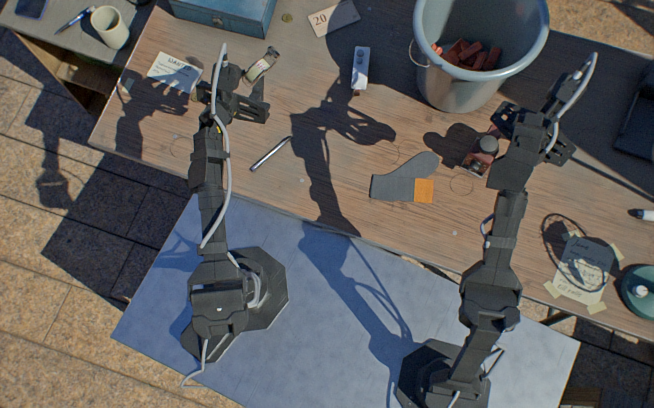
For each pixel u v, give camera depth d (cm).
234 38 168.2
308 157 158.3
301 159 158.2
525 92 161.9
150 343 150.2
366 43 167.0
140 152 159.6
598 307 146.4
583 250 150.2
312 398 145.8
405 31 167.7
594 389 160.0
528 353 147.7
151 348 149.8
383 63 165.2
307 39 167.7
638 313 144.8
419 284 152.7
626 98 160.7
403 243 151.5
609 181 154.8
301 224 157.5
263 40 167.9
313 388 146.4
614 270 148.7
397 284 152.8
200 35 168.6
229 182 114.1
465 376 125.3
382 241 151.8
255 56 166.6
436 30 158.4
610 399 154.3
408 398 144.5
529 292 147.6
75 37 182.7
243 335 150.1
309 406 145.4
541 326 149.4
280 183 156.5
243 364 148.3
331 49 166.7
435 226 152.5
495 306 109.9
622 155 156.6
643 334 144.7
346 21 168.4
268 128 160.8
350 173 156.9
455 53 160.7
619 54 164.1
